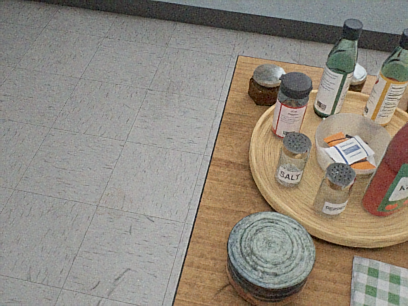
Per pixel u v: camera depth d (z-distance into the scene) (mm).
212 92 1947
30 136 1764
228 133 785
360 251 645
